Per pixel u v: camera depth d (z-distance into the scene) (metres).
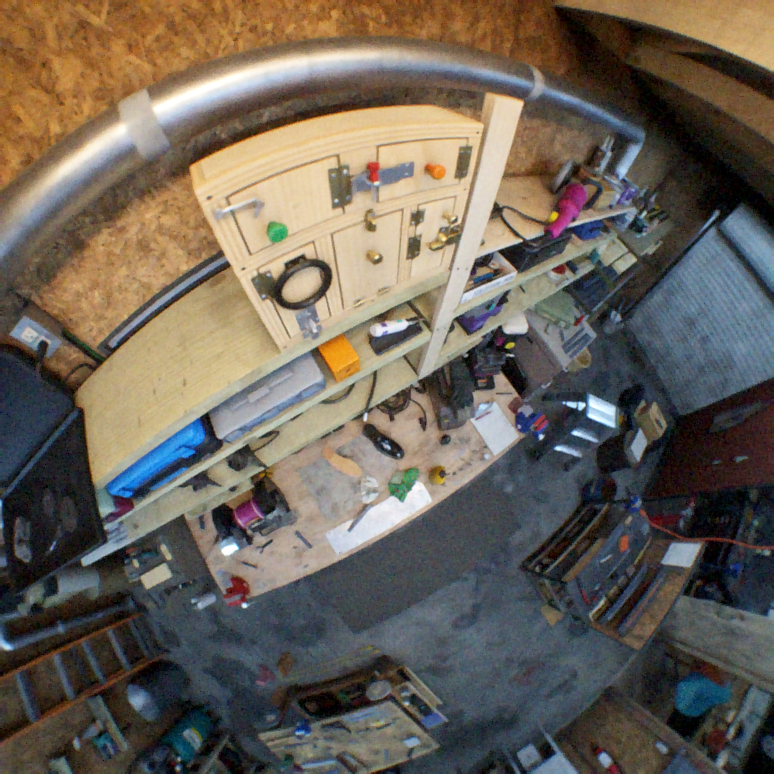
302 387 0.632
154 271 0.425
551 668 1.469
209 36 0.118
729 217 0.742
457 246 0.462
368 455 1.601
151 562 1.054
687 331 1.895
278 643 1.746
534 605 1.839
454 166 0.283
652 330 2.472
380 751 0.774
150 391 0.433
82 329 0.369
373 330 0.643
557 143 0.602
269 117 0.297
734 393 1.387
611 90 0.359
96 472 0.366
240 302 0.497
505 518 2.205
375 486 1.535
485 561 2.070
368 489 1.503
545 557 1.886
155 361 0.456
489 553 2.093
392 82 0.252
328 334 0.488
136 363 0.456
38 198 0.105
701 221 1.127
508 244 0.573
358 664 1.684
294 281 0.338
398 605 1.942
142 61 0.100
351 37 0.166
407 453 1.604
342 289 0.407
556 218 0.554
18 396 0.272
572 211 0.552
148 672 1.199
